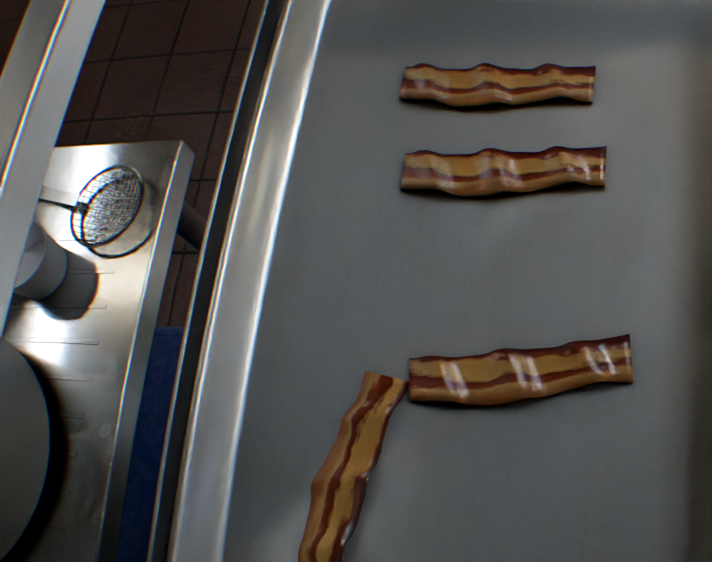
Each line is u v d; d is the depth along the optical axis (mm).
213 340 454
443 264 482
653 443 446
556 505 440
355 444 451
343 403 462
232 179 501
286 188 503
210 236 479
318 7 537
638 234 480
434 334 470
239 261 475
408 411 458
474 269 480
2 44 2237
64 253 968
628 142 497
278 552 440
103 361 931
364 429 452
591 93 504
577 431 450
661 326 464
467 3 535
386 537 440
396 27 533
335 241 490
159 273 983
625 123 501
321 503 444
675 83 508
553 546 434
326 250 489
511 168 491
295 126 514
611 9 527
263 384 468
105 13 2230
